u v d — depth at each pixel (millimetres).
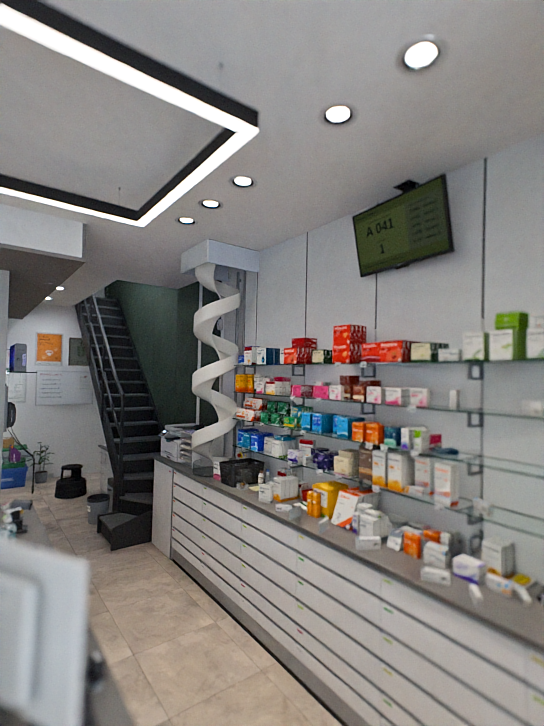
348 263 2886
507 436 2006
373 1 1285
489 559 1914
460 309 2216
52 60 1557
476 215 2166
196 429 4022
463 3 1291
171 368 5652
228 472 3331
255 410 3392
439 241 2189
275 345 3548
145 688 2431
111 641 2840
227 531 3201
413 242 2325
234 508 3105
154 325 6233
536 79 1605
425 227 2245
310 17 1342
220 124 1904
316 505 2630
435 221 2189
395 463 2261
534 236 1942
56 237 3089
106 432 5457
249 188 2529
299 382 3273
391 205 2407
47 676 833
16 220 2941
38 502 5774
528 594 1778
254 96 1712
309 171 2314
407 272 2492
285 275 3466
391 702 1939
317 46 1454
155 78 1359
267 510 2759
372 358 2465
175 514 3970
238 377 3603
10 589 846
